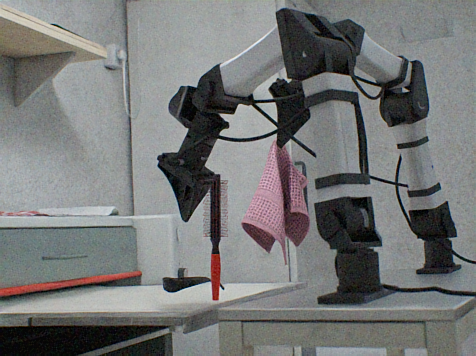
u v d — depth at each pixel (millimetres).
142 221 2197
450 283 1365
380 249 3146
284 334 1055
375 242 1175
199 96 1389
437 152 3090
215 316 1404
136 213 2844
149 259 2182
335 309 1025
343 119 1191
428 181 1701
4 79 2210
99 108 2705
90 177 2616
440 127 3092
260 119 2699
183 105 1455
